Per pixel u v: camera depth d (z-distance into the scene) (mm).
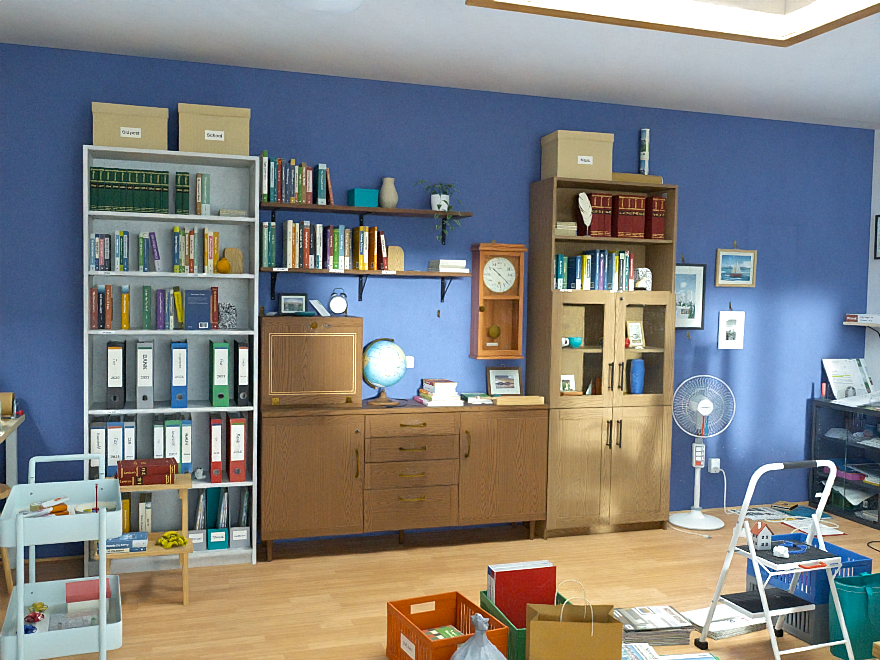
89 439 4029
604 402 4854
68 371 4267
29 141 4153
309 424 4287
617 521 4924
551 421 4754
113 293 4299
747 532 3159
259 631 3454
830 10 3484
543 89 4821
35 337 4210
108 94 4254
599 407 4855
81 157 4231
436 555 4485
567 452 4806
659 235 5019
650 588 4048
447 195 4623
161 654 3222
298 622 3555
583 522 4854
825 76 4414
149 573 4119
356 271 4463
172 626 3487
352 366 4407
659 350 4989
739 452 5581
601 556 4524
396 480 4450
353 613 3665
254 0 3413
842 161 5714
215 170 4422
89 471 4037
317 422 4300
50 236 4206
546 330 4782
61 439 4274
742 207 5482
